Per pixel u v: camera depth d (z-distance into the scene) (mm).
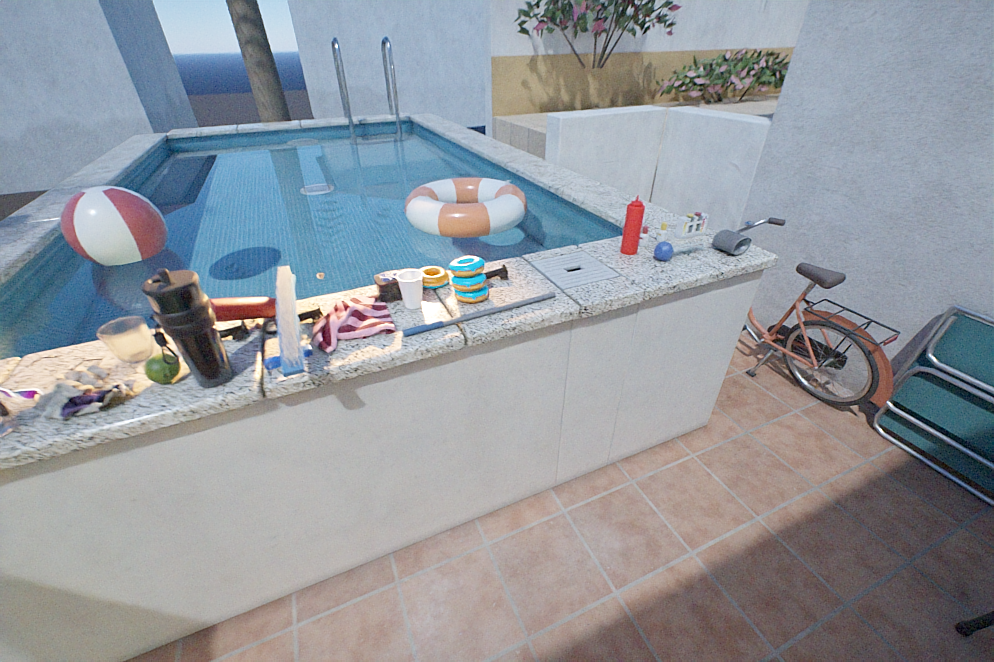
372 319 1087
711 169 2422
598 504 1548
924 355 1659
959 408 1575
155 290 763
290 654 1181
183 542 1050
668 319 1375
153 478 931
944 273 1611
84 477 869
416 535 1418
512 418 1313
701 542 1425
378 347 1011
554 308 1145
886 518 1485
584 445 1550
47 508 870
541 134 3986
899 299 1759
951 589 1291
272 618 1256
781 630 1210
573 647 1184
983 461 1513
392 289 1168
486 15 4424
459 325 1098
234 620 1254
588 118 2429
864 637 1192
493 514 1522
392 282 1158
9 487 820
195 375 877
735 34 5582
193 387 902
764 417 1889
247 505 1072
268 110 5293
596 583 1323
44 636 1026
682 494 1576
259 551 1168
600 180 2671
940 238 1599
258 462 1020
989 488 1525
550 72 4864
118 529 960
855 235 1849
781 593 1290
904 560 1365
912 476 1624
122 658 1165
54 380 929
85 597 1016
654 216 1730
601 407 1472
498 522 1496
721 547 1410
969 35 1415
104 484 893
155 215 1698
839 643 1181
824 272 1737
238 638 1215
